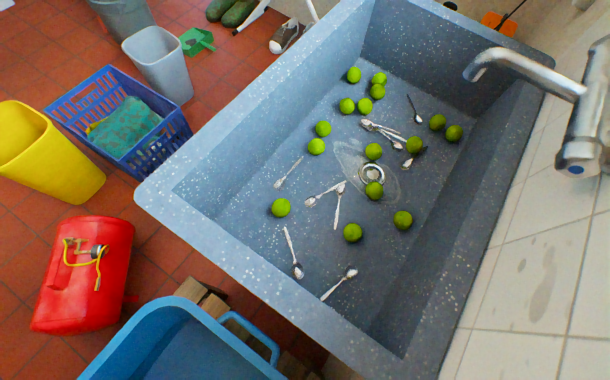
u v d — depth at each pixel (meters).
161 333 0.671
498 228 0.506
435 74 0.890
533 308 0.324
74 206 1.322
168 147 1.489
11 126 1.107
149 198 0.476
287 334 1.173
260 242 0.699
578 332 0.260
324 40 0.679
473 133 0.858
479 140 0.744
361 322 0.642
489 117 0.794
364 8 0.787
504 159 0.574
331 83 0.905
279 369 0.750
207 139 0.534
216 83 1.707
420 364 0.406
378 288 0.676
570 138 0.330
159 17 1.907
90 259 0.989
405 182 0.806
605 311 0.249
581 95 0.364
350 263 0.696
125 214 1.326
